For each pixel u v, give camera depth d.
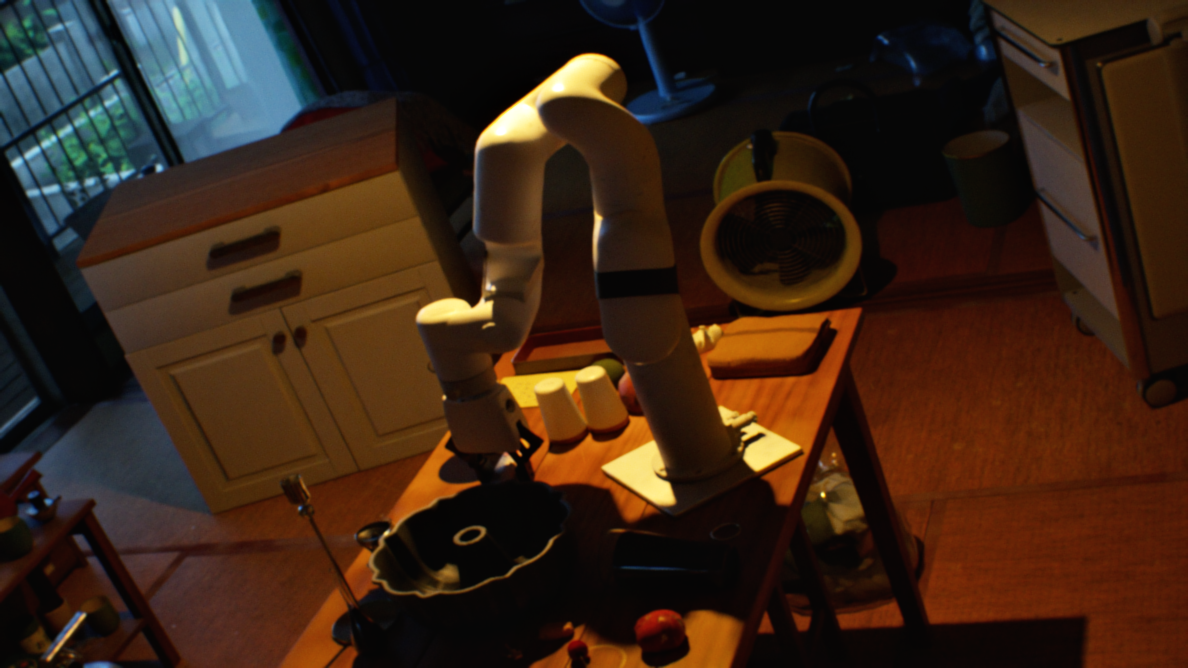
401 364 3.878
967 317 3.823
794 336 2.399
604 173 1.978
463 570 2.024
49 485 4.461
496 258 2.188
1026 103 3.353
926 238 4.296
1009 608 2.793
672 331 1.996
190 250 3.700
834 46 5.939
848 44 5.919
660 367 2.095
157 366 3.815
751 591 1.904
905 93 4.531
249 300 3.768
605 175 1.979
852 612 2.916
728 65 6.100
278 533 3.822
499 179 2.017
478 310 2.126
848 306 4.064
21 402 4.882
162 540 3.958
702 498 2.110
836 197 4.008
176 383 3.840
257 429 3.914
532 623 1.974
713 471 2.150
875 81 5.596
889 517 2.620
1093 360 3.474
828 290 3.988
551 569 1.956
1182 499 2.928
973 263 4.076
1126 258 3.072
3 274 4.759
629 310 1.974
